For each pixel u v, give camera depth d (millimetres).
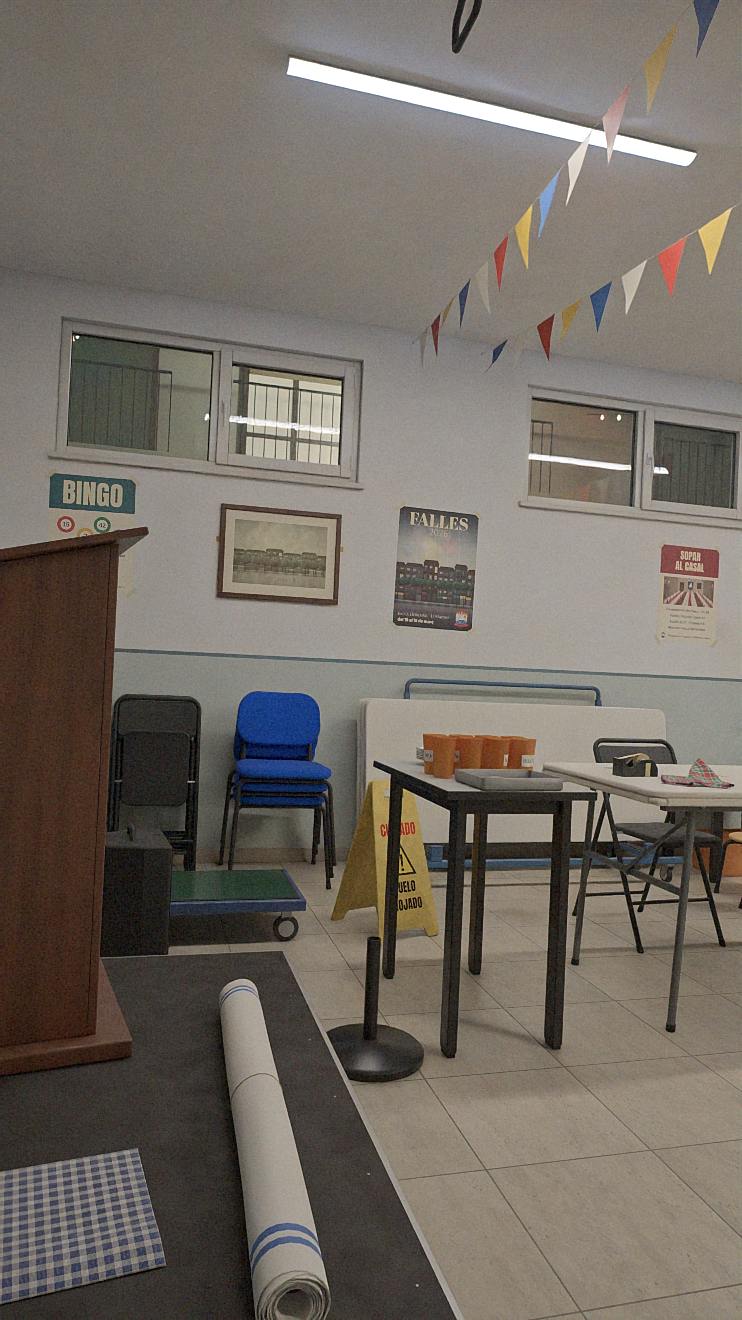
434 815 4365
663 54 2167
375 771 4317
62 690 1754
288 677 4530
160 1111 1564
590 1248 1532
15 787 1717
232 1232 1237
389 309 4443
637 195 3312
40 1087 1632
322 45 2594
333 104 2861
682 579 5166
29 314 4192
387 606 4676
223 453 4463
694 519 5155
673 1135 1932
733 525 5228
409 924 3289
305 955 3046
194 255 3954
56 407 4227
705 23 1970
